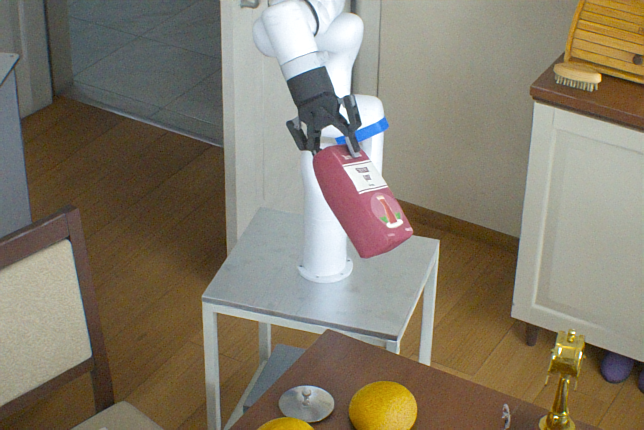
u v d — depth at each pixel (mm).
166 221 4439
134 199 4548
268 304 2948
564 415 2406
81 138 4888
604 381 3784
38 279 2724
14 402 2777
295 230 3194
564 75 3420
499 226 4301
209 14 5801
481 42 4019
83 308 2845
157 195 4572
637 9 3457
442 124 4232
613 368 3776
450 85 4148
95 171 4696
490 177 4231
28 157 4769
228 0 3564
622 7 3471
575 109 3410
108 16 5773
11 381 2742
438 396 2564
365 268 3069
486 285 4168
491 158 4195
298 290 2994
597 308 3661
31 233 2693
